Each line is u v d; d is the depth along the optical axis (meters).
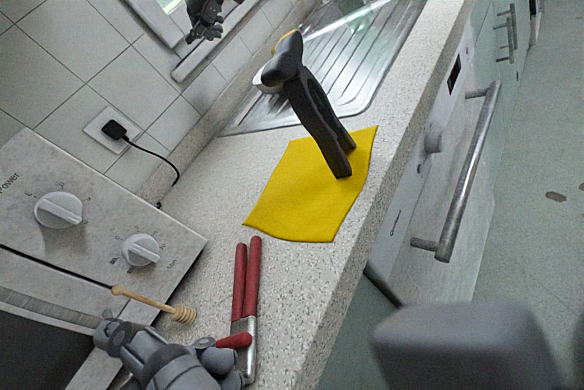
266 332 0.268
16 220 0.265
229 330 0.297
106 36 0.609
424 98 0.363
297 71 0.260
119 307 0.336
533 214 0.976
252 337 0.255
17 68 0.515
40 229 0.279
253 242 0.346
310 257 0.293
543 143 1.110
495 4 0.763
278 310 0.275
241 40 0.849
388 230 0.379
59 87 0.562
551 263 0.862
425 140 0.437
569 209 0.921
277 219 0.368
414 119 0.347
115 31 0.620
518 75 1.159
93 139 0.609
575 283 0.798
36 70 0.535
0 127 0.506
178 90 0.727
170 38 0.717
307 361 0.233
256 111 0.718
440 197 0.539
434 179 0.505
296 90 0.269
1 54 0.496
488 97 0.540
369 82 0.450
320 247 0.294
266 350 0.256
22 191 0.267
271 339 0.260
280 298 0.283
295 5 0.990
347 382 0.364
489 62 0.767
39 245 0.279
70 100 0.576
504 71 0.932
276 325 0.266
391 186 0.320
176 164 0.724
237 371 0.192
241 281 0.318
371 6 0.681
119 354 0.153
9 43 0.502
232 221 0.435
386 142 0.338
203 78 0.773
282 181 0.421
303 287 0.275
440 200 0.541
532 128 1.177
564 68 1.261
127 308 0.343
